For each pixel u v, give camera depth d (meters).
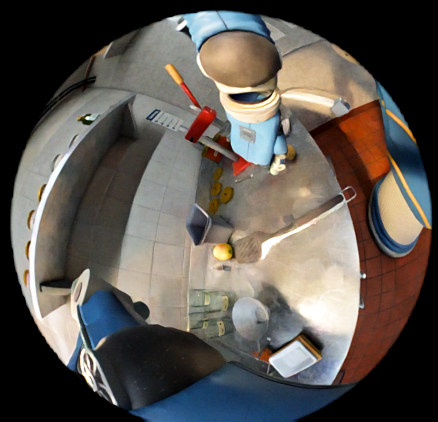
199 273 0.618
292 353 0.181
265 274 0.366
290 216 0.346
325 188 0.267
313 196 0.295
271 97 0.109
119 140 0.518
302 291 0.258
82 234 0.337
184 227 0.659
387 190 0.260
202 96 0.818
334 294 0.189
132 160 0.558
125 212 0.491
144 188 0.575
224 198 0.642
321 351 0.139
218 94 0.802
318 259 0.251
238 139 0.236
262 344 0.278
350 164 0.721
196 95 0.803
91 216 0.381
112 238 0.428
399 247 0.214
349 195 0.737
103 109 0.429
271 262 0.361
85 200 0.369
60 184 0.172
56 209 0.176
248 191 0.523
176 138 0.786
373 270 0.448
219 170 0.769
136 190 0.547
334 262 0.215
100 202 0.420
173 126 0.795
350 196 0.729
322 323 0.181
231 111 0.137
